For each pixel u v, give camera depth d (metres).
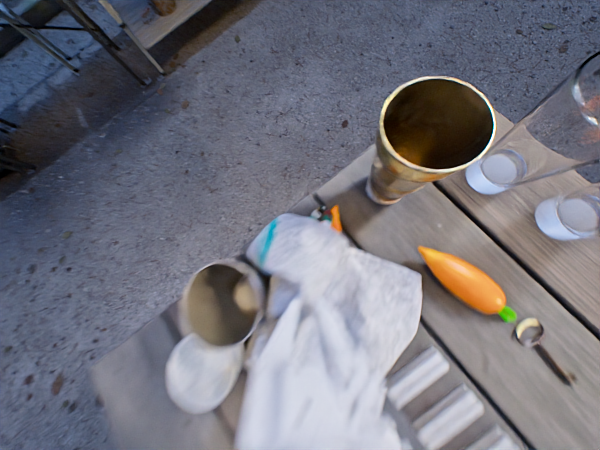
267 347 0.136
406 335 0.277
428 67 1.183
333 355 0.121
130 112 1.412
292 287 0.207
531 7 1.168
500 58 1.136
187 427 0.308
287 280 0.237
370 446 0.090
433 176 0.186
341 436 0.088
